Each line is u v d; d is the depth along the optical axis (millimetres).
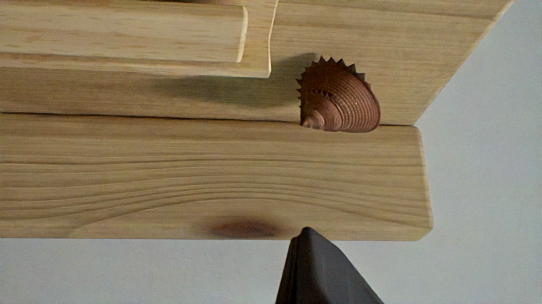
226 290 287
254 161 288
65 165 276
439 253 307
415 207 290
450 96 341
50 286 278
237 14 207
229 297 286
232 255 293
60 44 209
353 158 295
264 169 287
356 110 249
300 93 265
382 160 297
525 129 339
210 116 294
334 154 295
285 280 165
